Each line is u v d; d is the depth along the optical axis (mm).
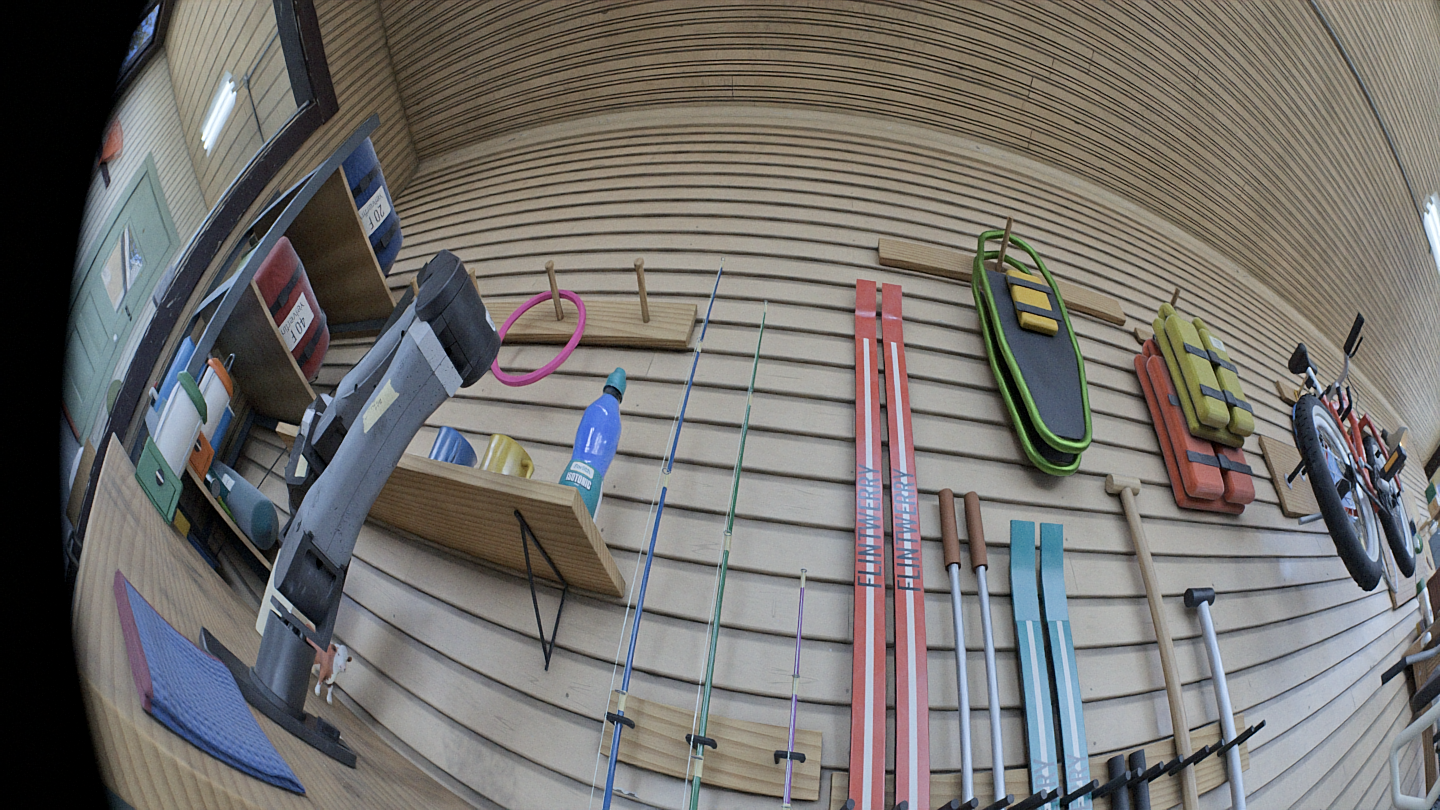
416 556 596
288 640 172
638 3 1196
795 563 644
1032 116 1320
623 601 598
